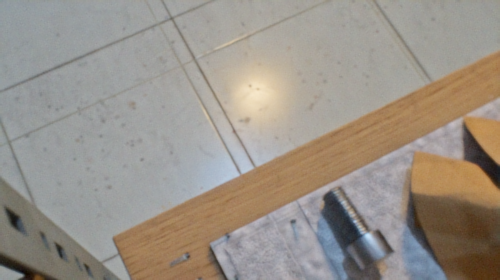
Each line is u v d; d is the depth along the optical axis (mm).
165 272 459
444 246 446
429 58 1462
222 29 1495
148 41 1484
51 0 1529
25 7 1522
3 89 1439
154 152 1379
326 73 1449
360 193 477
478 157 487
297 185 484
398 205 473
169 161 1371
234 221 473
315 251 460
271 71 1452
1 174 1362
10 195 239
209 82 1443
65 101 1427
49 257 260
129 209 1331
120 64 1462
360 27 1495
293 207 473
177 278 458
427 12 1509
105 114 1414
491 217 409
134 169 1365
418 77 1444
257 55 1468
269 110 1415
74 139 1392
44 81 1446
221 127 1400
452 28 1492
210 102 1424
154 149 1382
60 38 1489
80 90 1437
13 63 1465
